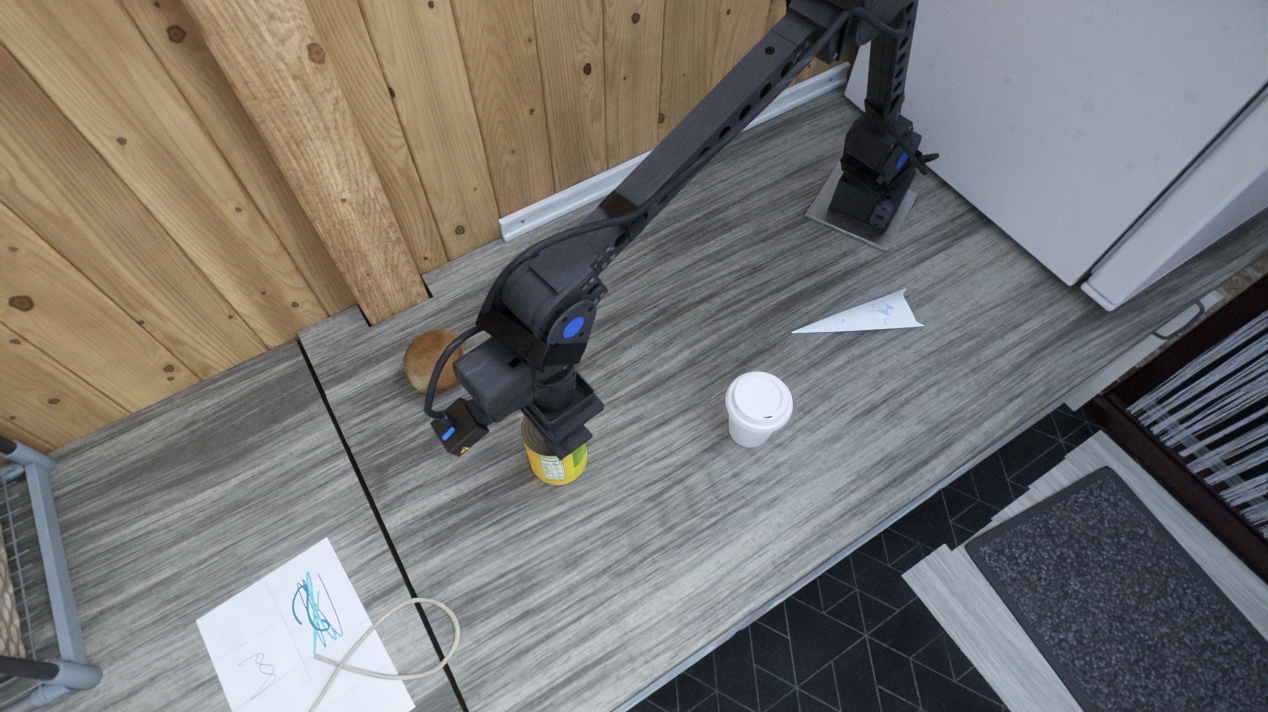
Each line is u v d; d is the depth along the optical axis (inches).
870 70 32.72
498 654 31.25
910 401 37.64
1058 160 37.58
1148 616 65.27
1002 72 38.01
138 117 26.83
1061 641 64.18
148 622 32.39
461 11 30.80
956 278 41.84
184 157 28.97
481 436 27.47
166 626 32.30
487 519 34.41
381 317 40.39
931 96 42.81
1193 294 41.17
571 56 36.04
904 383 38.20
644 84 40.48
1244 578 67.27
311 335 39.95
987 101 39.63
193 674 31.25
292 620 32.40
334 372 38.70
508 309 25.39
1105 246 37.58
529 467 35.79
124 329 33.69
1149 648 63.84
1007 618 65.49
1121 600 66.01
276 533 34.51
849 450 36.20
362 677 31.15
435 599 32.47
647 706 61.97
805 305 40.88
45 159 26.16
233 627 32.25
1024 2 35.20
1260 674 62.70
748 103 24.25
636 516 34.46
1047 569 67.51
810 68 48.14
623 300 41.11
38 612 31.24
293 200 33.41
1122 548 68.51
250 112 27.19
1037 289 41.40
